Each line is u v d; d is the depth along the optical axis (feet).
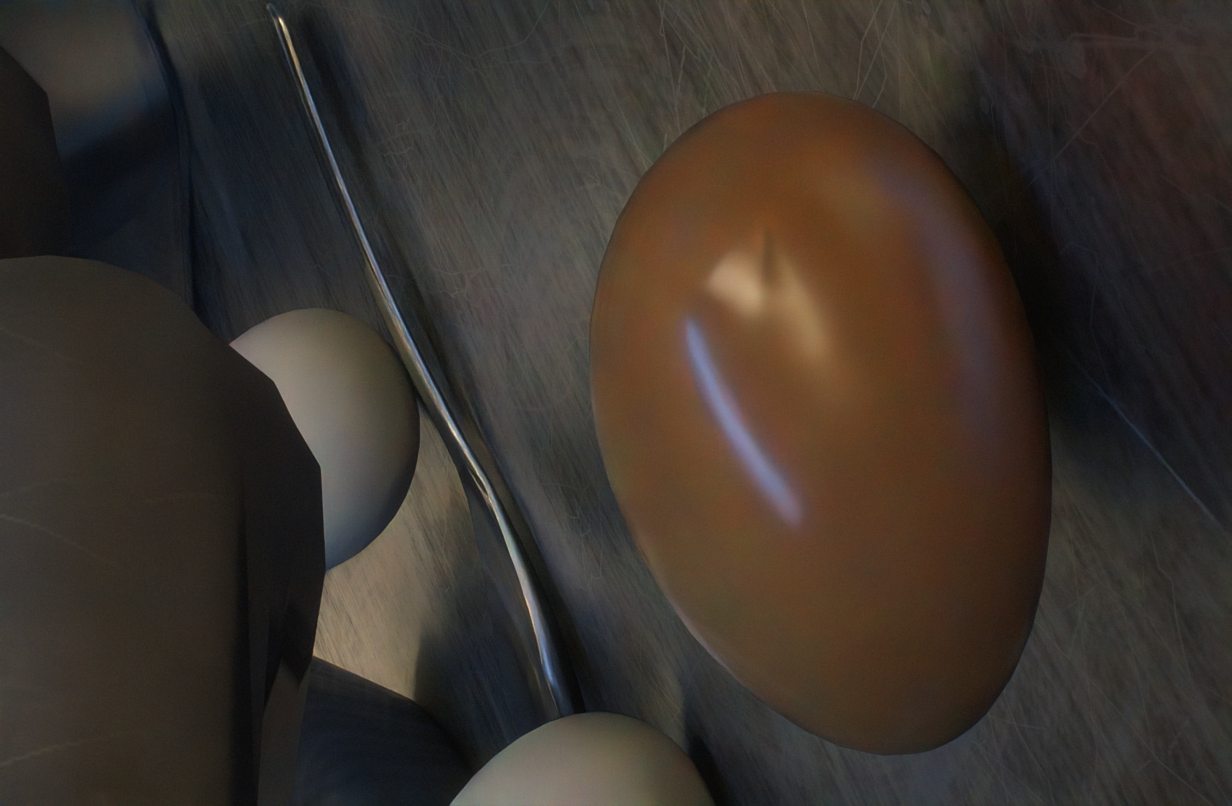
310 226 1.574
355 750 1.624
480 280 1.243
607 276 0.678
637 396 0.657
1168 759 0.728
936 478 0.640
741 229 0.641
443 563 1.575
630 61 0.931
